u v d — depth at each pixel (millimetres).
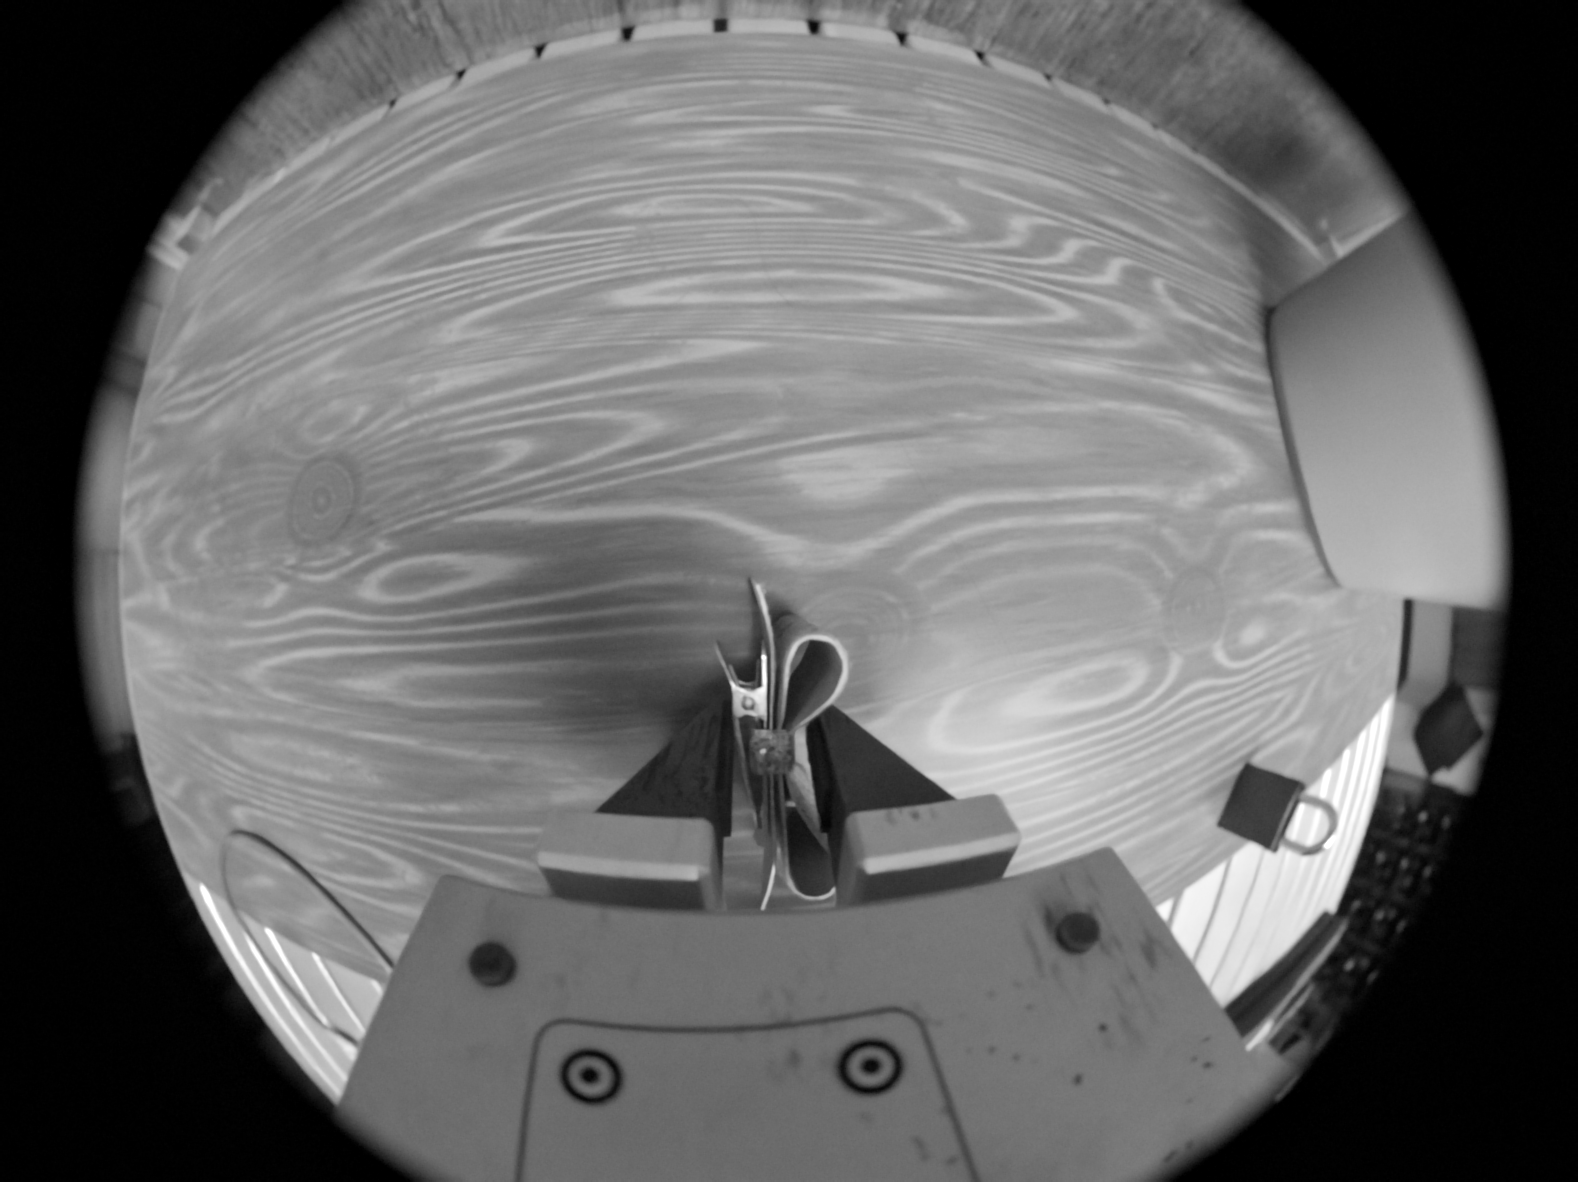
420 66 105
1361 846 935
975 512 140
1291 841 108
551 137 127
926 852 57
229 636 106
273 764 107
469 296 124
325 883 107
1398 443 86
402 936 112
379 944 109
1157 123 171
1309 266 194
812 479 135
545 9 105
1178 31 84
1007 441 142
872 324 139
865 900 58
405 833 116
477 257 124
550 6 104
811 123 139
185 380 98
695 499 131
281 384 112
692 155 134
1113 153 160
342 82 81
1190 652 151
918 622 137
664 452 131
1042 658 142
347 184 114
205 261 94
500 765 122
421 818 117
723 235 134
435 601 121
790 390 135
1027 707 141
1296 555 165
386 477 120
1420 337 56
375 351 119
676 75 134
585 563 127
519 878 121
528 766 123
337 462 117
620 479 129
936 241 143
